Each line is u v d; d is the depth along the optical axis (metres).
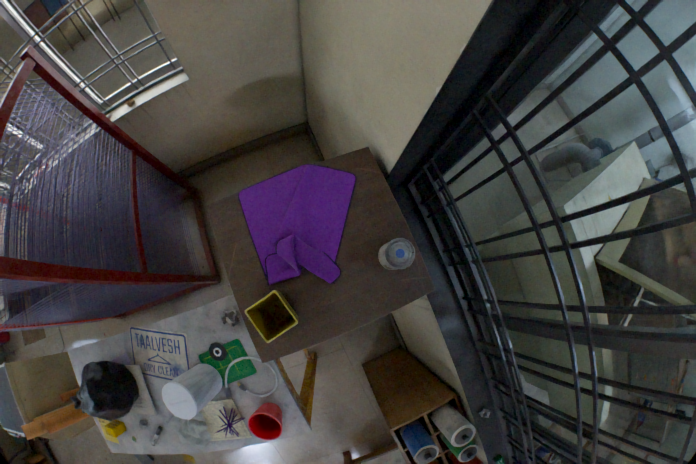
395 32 0.348
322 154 1.572
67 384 0.635
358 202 0.616
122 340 0.572
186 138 1.201
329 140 1.213
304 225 0.582
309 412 0.678
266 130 1.524
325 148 1.396
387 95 0.488
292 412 0.597
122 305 0.885
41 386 0.430
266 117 1.396
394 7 0.310
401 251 0.525
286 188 0.606
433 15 0.251
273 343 0.511
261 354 0.501
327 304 0.548
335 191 0.616
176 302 1.327
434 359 0.867
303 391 0.828
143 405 0.499
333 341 1.385
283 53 0.976
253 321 0.442
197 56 0.761
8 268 0.158
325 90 0.915
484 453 0.583
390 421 0.695
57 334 1.030
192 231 1.458
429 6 0.246
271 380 0.620
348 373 1.340
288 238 0.556
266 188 0.601
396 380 0.999
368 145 0.727
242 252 0.557
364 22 0.417
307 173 0.610
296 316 0.472
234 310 0.632
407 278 0.580
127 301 0.855
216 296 1.375
